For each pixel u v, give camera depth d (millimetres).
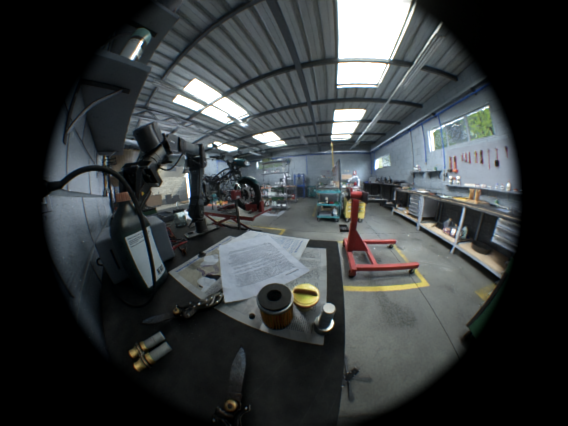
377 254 1421
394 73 1050
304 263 312
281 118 3564
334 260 310
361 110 2800
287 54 1162
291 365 74
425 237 1424
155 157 212
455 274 467
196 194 492
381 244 1648
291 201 6566
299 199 7132
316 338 111
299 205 5409
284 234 2501
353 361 306
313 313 159
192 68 1070
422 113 1559
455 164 979
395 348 267
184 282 211
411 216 2171
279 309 122
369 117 2957
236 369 60
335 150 6717
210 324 127
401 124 2635
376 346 347
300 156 7557
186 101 1958
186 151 384
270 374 62
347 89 1925
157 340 58
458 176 915
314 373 60
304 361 78
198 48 754
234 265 306
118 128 222
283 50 1079
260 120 3631
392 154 3656
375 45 697
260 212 2135
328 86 1924
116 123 191
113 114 145
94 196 216
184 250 345
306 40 886
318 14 442
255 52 1081
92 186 191
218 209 2396
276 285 165
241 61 1225
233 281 240
